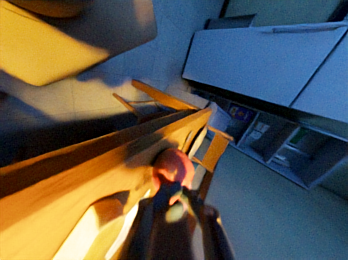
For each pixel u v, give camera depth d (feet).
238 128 4.973
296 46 2.301
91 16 0.461
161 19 2.688
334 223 2.407
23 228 0.209
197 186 2.397
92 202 0.338
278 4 3.740
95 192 0.329
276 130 4.087
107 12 0.499
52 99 1.732
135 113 1.854
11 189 0.323
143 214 0.229
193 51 3.993
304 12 3.382
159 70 3.420
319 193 3.188
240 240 1.715
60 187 0.270
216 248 0.179
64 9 0.291
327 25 1.920
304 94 2.298
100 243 0.314
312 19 3.295
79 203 0.297
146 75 3.081
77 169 0.320
